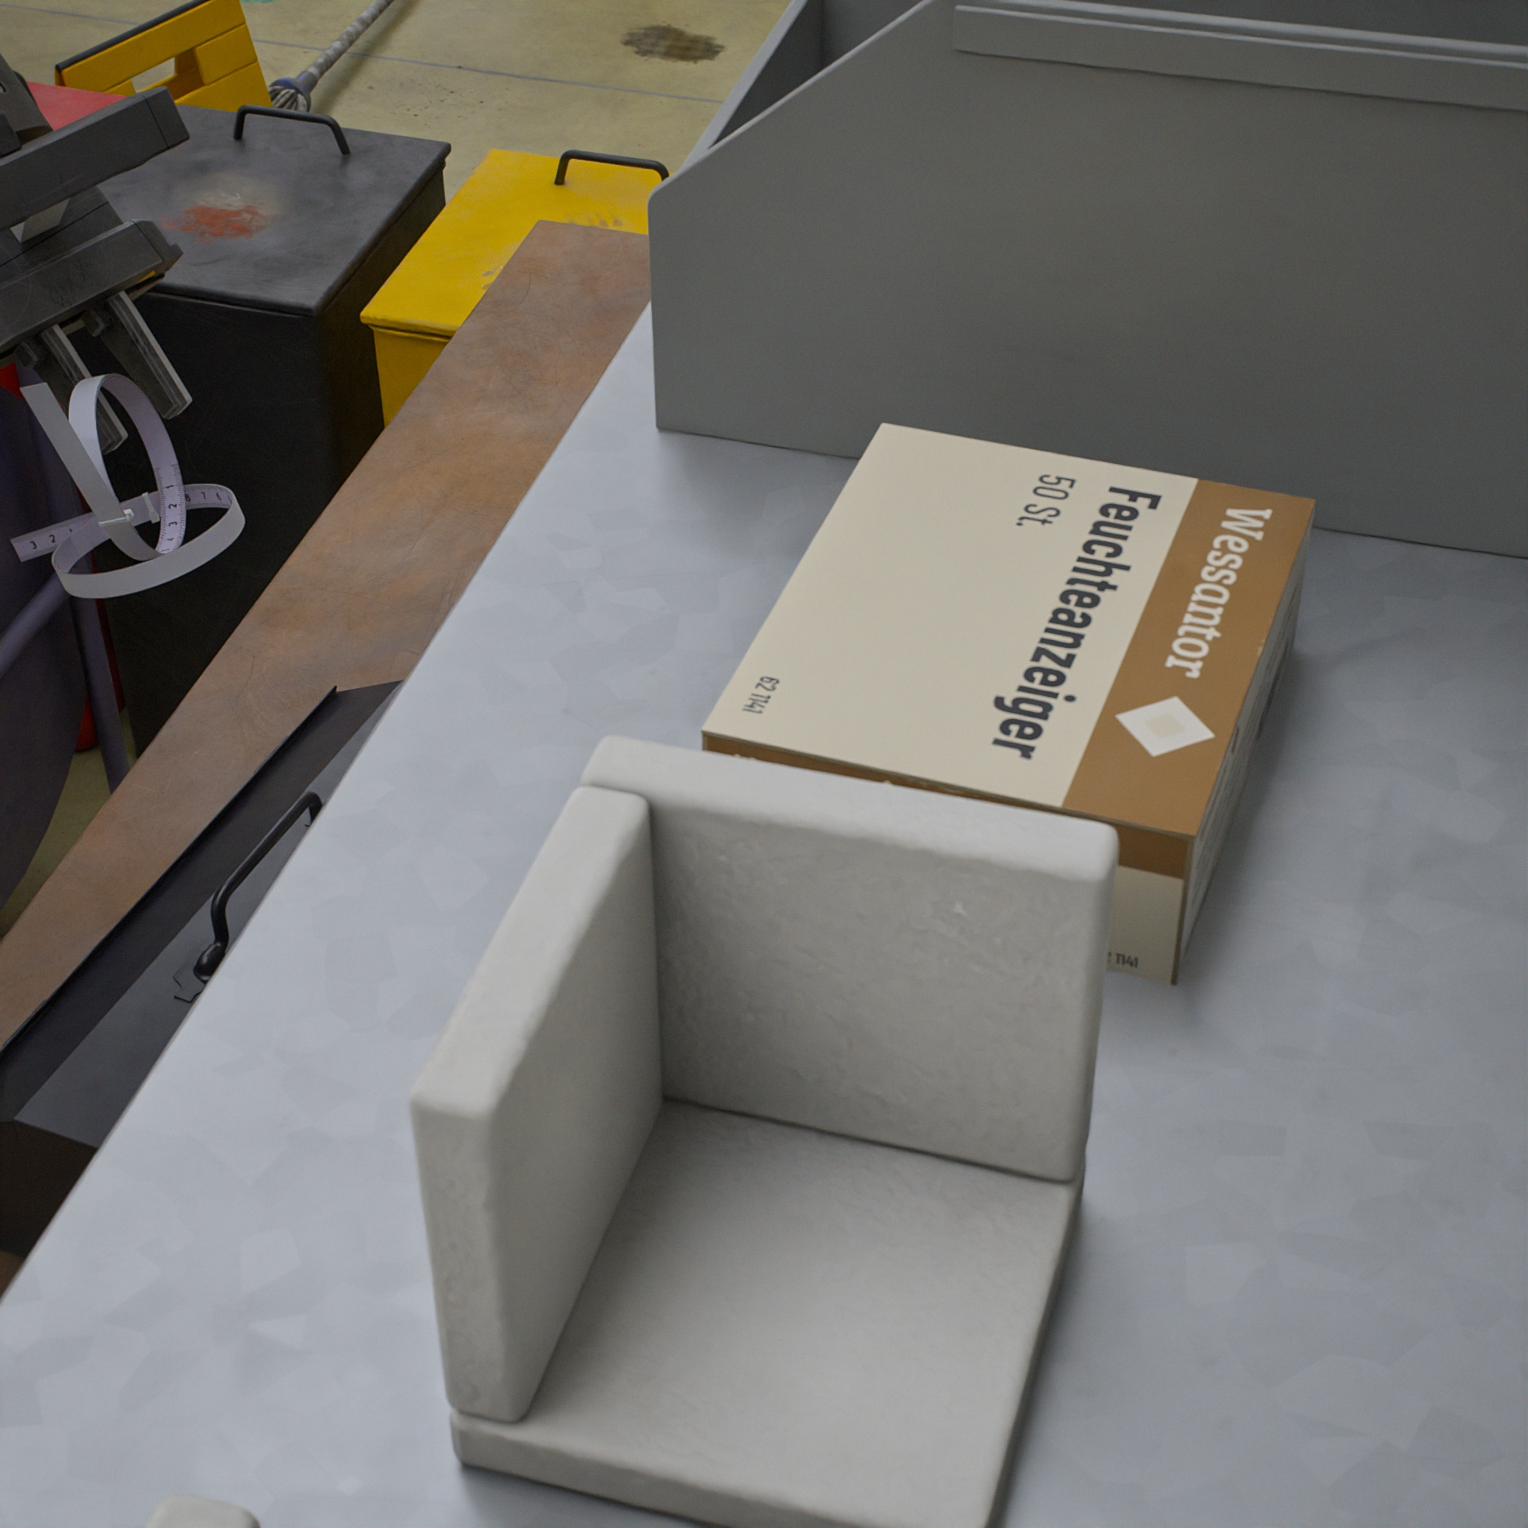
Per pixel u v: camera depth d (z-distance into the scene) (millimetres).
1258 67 591
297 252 2636
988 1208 478
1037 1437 457
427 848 574
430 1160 404
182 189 2735
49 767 2688
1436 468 641
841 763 533
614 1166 468
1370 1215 494
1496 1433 457
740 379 682
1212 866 558
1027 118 616
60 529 1363
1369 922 553
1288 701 609
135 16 4531
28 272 1280
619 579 649
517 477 1854
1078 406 659
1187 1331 474
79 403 1274
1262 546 587
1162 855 520
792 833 446
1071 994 450
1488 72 577
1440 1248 488
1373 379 631
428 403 1927
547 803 585
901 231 643
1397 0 725
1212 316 633
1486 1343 472
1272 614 568
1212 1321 476
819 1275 466
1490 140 588
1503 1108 514
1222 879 564
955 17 603
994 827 440
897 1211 477
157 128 1260
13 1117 1252
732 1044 482
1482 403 627
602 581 648
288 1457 456
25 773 2644
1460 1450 455
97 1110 1254
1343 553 653
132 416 1336
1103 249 630
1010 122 617
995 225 635
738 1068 486
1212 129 604
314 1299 482
